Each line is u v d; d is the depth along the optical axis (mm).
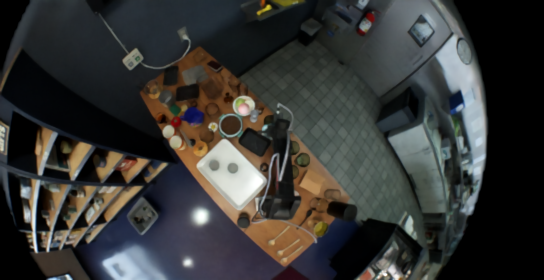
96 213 981
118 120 1010
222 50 1405
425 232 1015
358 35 1607
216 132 934
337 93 2023
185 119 842
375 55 1599
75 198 714
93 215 967
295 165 870
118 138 855
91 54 510
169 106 965
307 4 1628
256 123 948
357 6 1263
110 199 1048
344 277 838
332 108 1950
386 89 1763
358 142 1799
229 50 1479
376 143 1785
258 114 876
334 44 2114
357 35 1622
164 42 884
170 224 1527
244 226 678
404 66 1222
